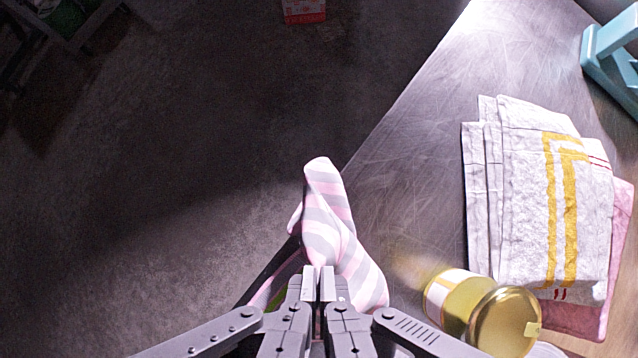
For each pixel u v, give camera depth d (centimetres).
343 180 27.1
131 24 131.2
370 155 27.5
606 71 26.4
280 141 116.3
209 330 8.5
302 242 17.4
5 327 101.4
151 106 121.0
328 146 115.5
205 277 107.4
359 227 26.3
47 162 118.1
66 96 124.8
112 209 112.8
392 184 26.9
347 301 11.6
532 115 26.1
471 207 25.7
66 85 126.2
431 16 126.6
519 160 24.8
